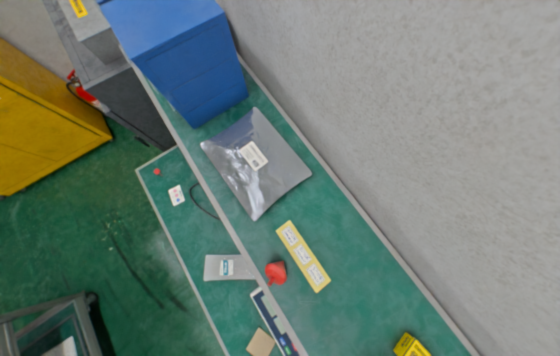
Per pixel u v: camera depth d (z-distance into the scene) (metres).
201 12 0.304
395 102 0.254
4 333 0.925
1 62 1.130
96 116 1.712
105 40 0.625
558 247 0.189
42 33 1.344
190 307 1.415
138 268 1.491
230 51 0.363
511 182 0.192
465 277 0.335
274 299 0.361
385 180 0.374
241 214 0.406
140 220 1.595
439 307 0.357
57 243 1.545
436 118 0.220
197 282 0.746
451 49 0.173
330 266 0.377
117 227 1.579
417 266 0.462
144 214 1.609
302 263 0.378
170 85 0.344
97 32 0.599
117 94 0.714
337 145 0.460
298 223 0.401
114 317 1.398
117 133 1.828
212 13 0.303
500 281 0.274
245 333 0.698
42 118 1.328
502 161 0.188
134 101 0.770
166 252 1.524
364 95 0.294
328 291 0.365
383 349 0.339
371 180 0.418
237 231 0.396
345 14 0.243
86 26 0.607
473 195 0.235
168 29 0.293
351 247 0.387
